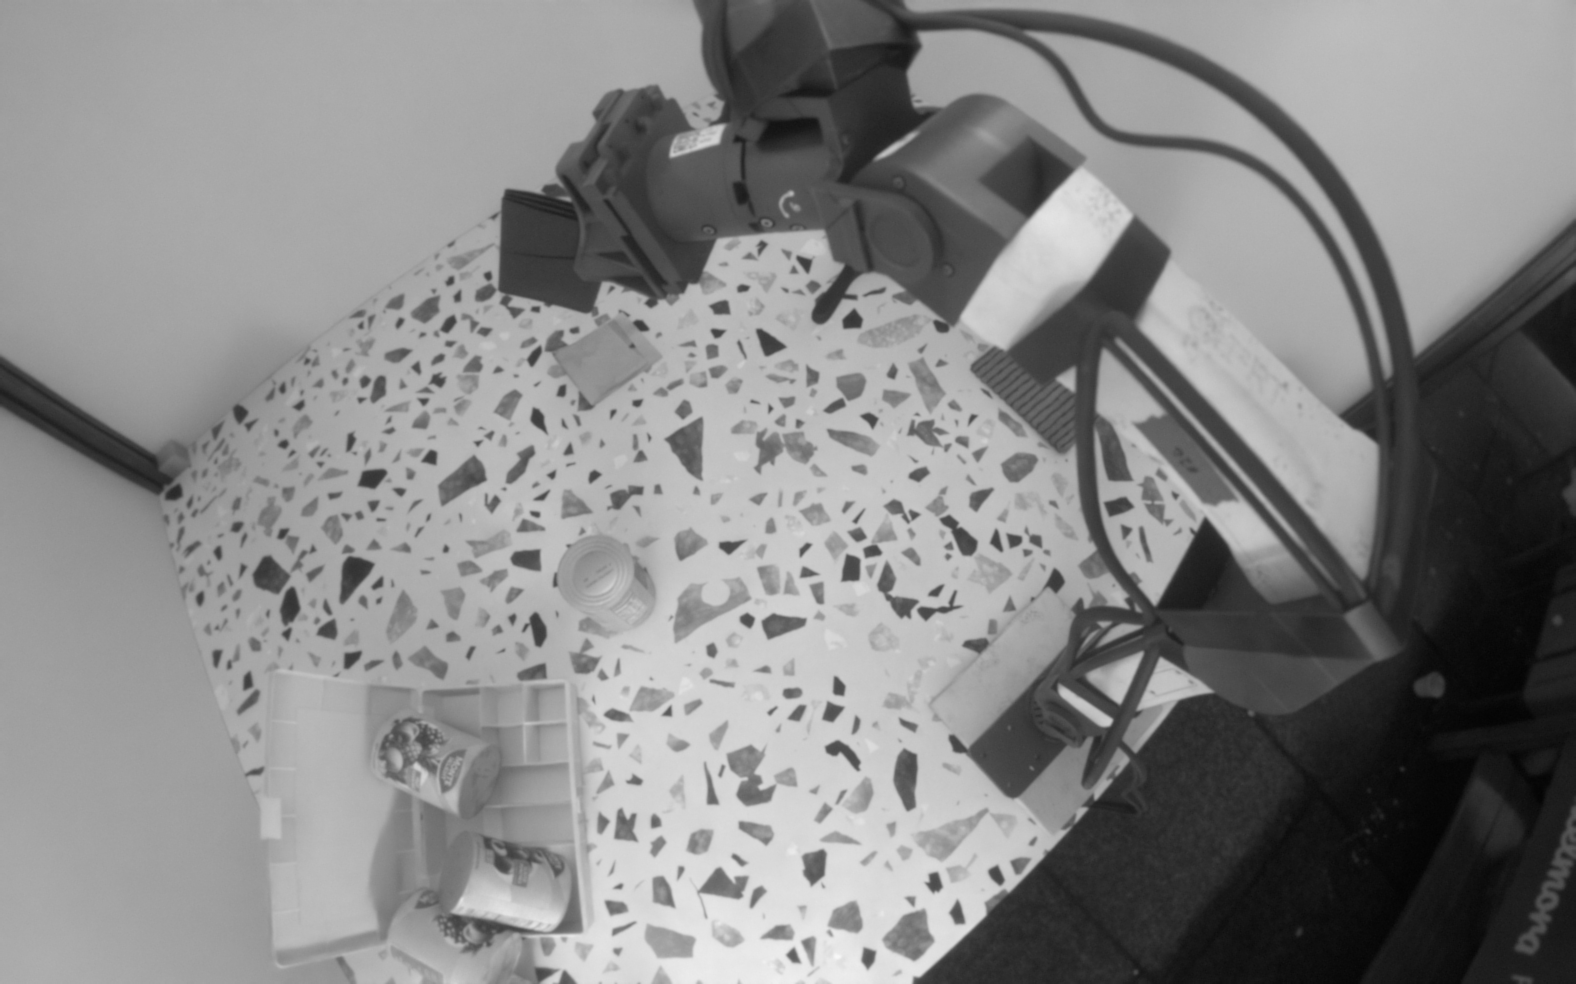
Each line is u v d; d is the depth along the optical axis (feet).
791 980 1.713
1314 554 0.548
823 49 0.630
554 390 2.549
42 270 1.480
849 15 0.627
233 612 2.188
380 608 2.198
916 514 2.308
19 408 1.596
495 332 2.680
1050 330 0.694
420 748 1.656
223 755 1.884
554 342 2.645
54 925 0.827
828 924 1.782
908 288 0.825
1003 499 2.324
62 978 0.753
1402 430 0.458
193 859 1.426
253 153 1.898
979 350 2.584
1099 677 1.364
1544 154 1.102
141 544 2.101
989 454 2.397
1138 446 0.770
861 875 1.840
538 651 2.136
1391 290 0.425
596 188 0.877
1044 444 2.410
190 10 1.352
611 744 2.013
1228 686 0.870
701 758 1.994
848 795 1.940
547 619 2.180
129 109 1.413
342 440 2.490
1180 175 2.378
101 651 1.562
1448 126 1.338
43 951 0.752
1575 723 2.569
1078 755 1.919
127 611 1.806
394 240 2.677
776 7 0.650
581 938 1.764
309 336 2.681
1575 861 1.951
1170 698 1.186
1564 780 2.414
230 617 2.179
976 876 1.824
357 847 1.557
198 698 1.942
